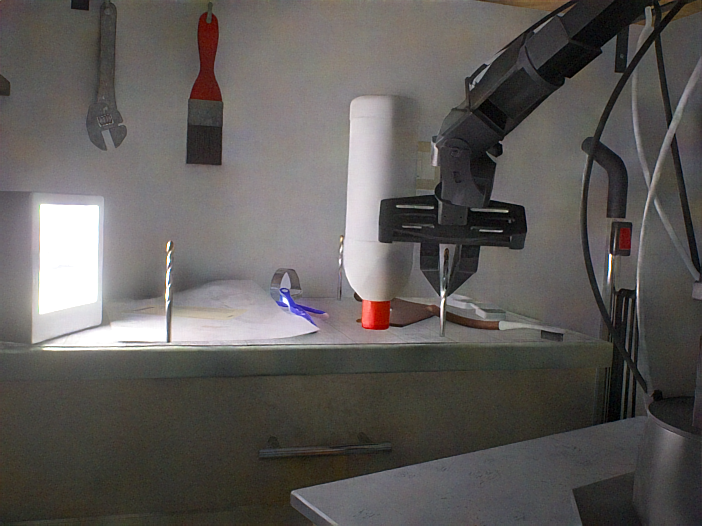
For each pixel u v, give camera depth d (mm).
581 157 1230
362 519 459
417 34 1126
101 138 977
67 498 658
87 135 999
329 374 722
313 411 720
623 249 1089
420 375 751
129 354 652
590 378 812
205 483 694
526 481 539
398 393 745
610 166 1103
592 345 796
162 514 687
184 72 1030
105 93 976
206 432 691
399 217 709
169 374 664
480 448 779
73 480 658
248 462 705
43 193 641
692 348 1333
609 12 501
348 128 1107
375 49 1109
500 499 502
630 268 1278
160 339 692
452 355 746
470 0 1147
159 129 1026
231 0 1040
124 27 1001
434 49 1137
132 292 1034
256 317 853
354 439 735
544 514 479
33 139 979
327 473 730
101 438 663
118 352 649
